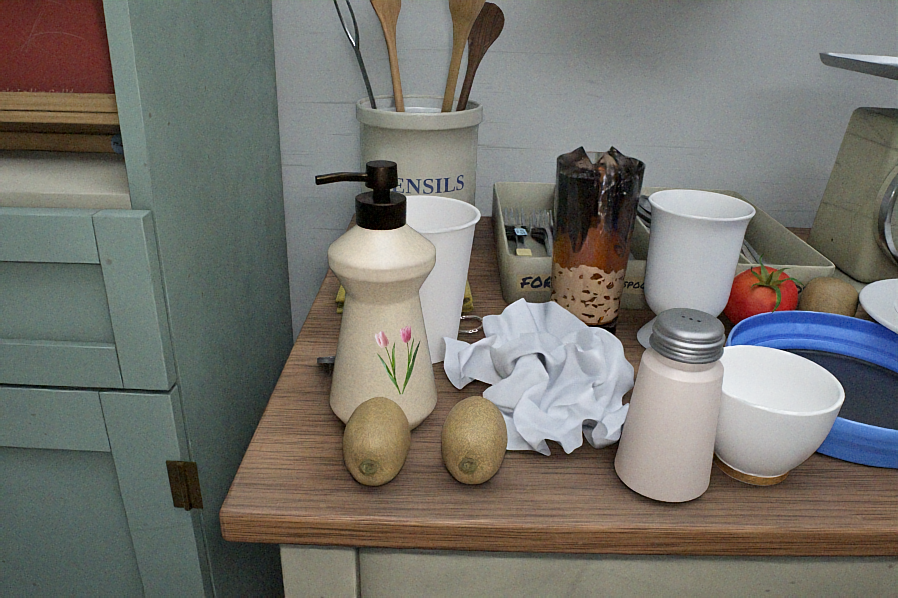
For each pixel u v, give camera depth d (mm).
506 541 389
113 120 562
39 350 537
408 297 427
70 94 564
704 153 886
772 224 760
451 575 454
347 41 838
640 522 387
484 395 474
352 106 870
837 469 433
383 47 840
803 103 857
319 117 876
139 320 524
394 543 391
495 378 512
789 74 843
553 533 386
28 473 598
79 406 558
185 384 579
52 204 507
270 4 802
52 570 646
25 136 623
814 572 450
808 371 431
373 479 394
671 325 371
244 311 745
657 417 382
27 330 539
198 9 576
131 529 611
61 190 509
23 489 605
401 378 437
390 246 409
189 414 590
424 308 518
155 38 494
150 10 483
